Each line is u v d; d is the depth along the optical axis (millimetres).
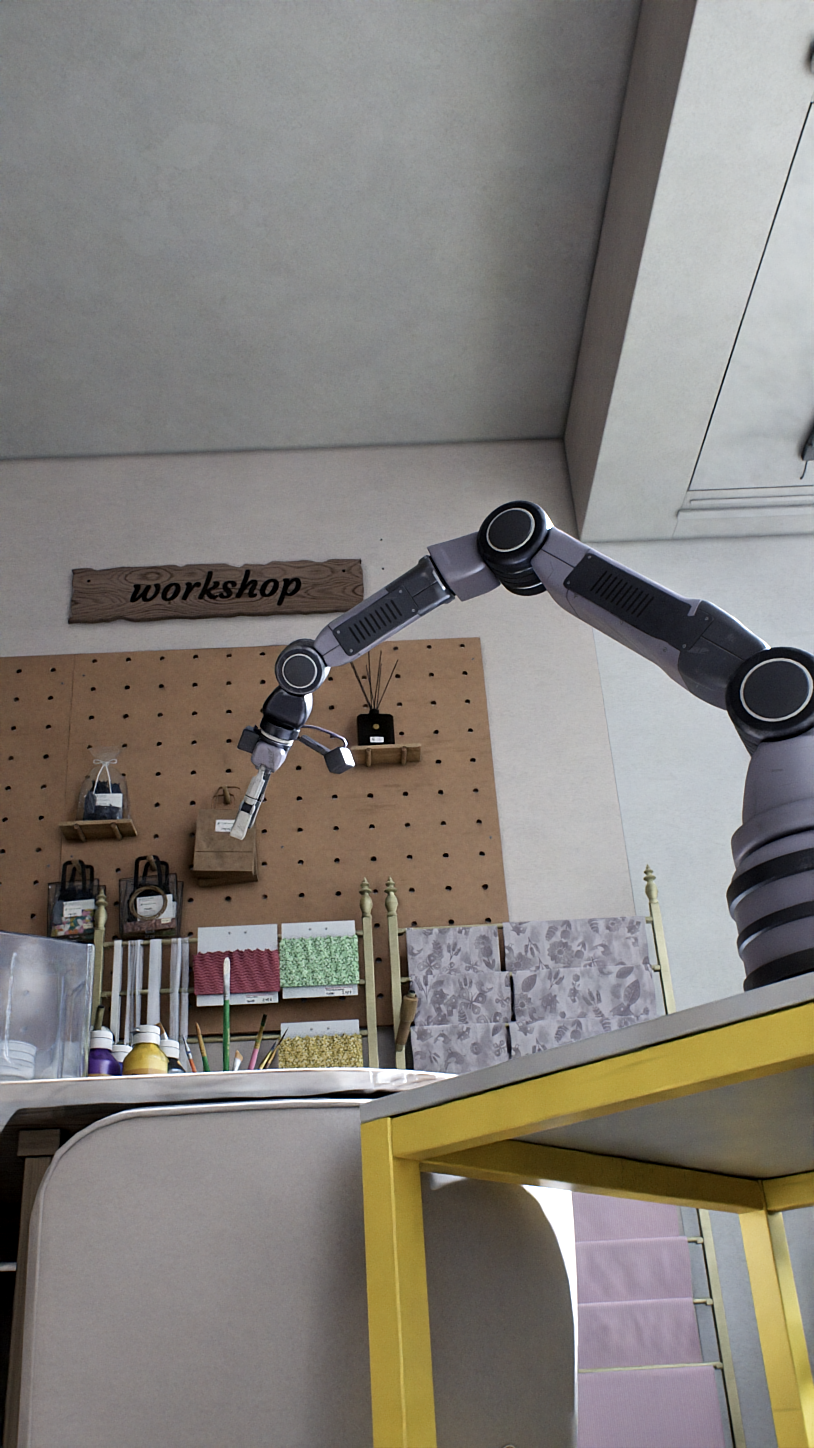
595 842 3839
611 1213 3215
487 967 3528
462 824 3825
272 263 3843
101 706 4018
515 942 3551
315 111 3415
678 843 3837
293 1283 1034
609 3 3196
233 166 3548
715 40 2805
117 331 4044
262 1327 1019
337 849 3788
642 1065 865
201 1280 1031
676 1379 3033
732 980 3637
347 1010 3559
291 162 3546
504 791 3919
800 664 1172
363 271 3885
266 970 3475
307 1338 1020
